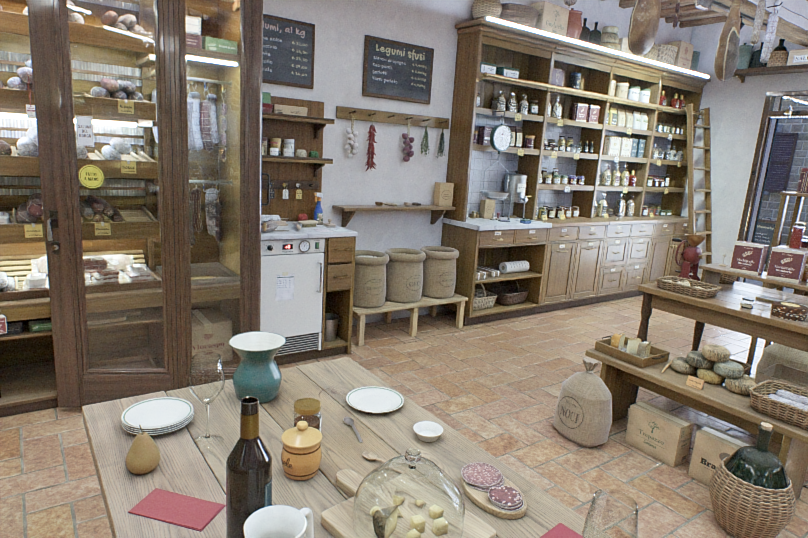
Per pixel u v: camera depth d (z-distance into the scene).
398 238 4.693
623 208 6.126
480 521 1.048
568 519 1.106
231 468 0.870
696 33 6.513
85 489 2.280
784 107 12.012
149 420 1.339
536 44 4.753
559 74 5.083
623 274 5.973
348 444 1.330
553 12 4.867
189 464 1.206
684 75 6.089
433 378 3.634
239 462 0.868
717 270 3.145
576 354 4.272
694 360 2.762
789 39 5.355
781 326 2.645
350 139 4.116
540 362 4.052
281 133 3.877
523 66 5.083
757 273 3.007
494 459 1.307
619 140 5.819
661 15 5.926
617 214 6.124
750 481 2.174
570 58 5.055
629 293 6.213
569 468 2.675
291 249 3.524
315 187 4.101
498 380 3.672
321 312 3.749
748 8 4.497
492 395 3.435
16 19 2.554
